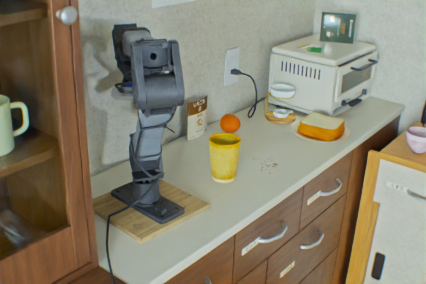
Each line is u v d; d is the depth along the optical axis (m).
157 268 1.040
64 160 0.903
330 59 1.692
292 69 1.788
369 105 1.937
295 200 1.434
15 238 1.084
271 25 1.872
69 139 0.898
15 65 0.985
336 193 1.663
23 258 0.887
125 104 1.423
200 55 1.612
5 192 1.173
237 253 1.262
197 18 1.552
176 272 1.057
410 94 1.940
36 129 0.995
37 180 1.064
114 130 1.418
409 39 1.876
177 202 1.251
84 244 0.996
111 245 1.105
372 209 1.808
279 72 1.825
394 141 1.763
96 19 1.264
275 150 1.558
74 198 0.944
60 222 1.055
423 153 1.680
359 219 1.851
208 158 1.499
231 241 1.223
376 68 1.998
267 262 1.412
